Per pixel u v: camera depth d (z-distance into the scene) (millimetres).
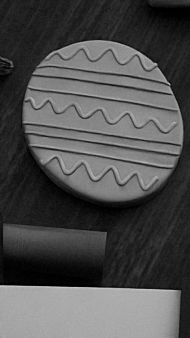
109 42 362
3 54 375
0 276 172
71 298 95
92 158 342
